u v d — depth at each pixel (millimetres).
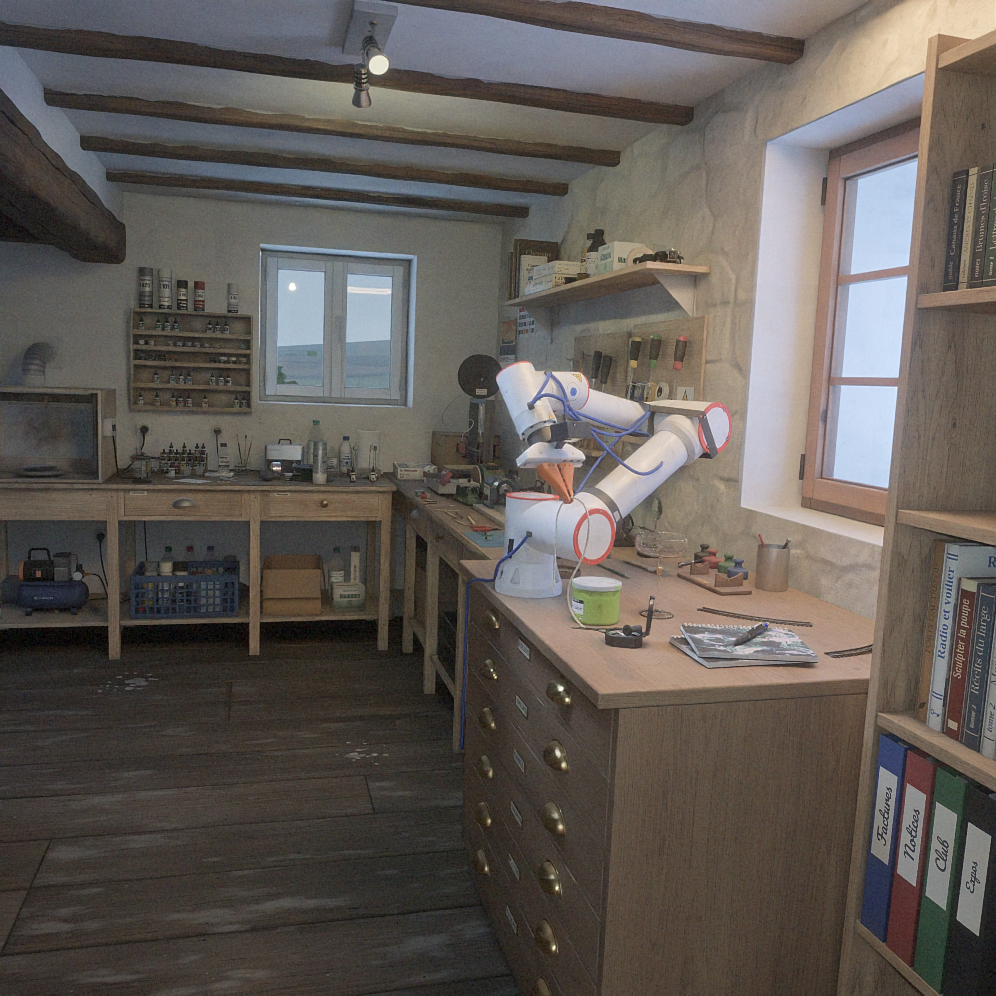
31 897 2205
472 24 2142
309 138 3246
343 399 4999
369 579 4850
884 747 1392
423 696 3750
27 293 4310
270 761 3056
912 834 1328
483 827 2180
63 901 2196
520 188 3761
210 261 4504
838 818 1503
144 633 4465
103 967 1959
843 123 2130
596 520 1835
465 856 2497
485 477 3723
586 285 3056
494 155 3386
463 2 1933
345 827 2630
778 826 1474
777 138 2284
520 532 1935
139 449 4032
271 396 4898
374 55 2030
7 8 2138
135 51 2301
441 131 3079
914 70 1782
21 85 2489
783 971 1517
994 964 1207
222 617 4190
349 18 2134
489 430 3987
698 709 1406
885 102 1962
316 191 4110
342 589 4361
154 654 4142
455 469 4036
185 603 4142
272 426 4688
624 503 1901
